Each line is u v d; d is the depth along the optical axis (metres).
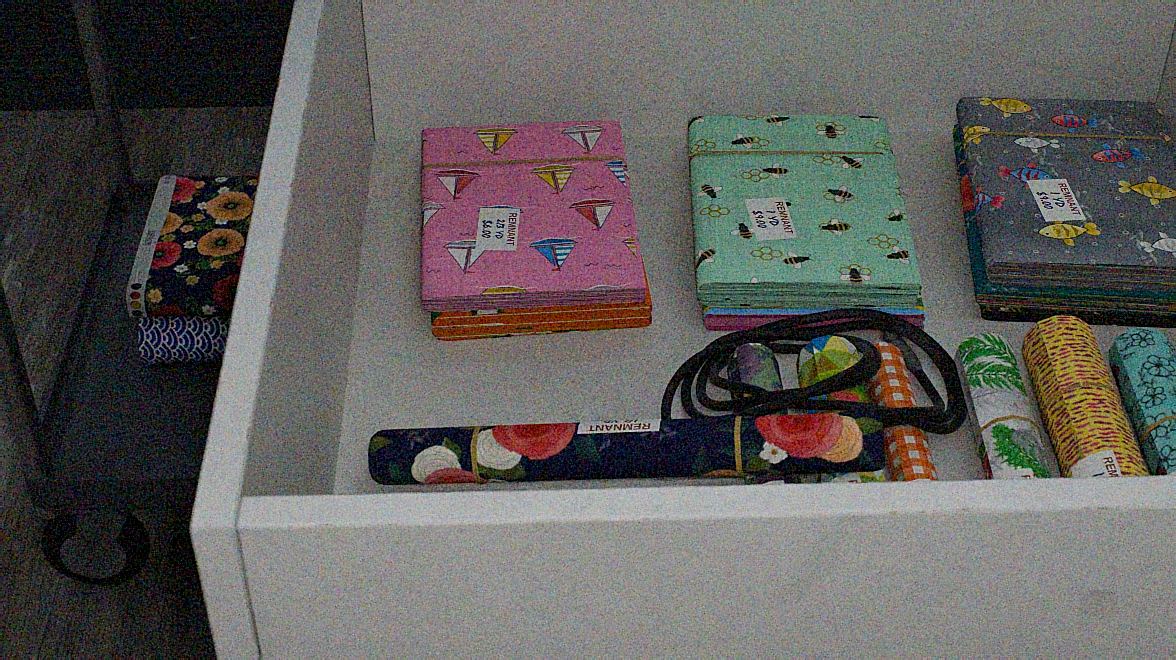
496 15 1.194
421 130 1.252
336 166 1.030
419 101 1.236
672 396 1.038
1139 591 0.716
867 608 0.718
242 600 0.703
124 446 1.620
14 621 1.655
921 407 0.978
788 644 0.731
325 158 0.979
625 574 0.700
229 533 0.678
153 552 1.723
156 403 1.666
